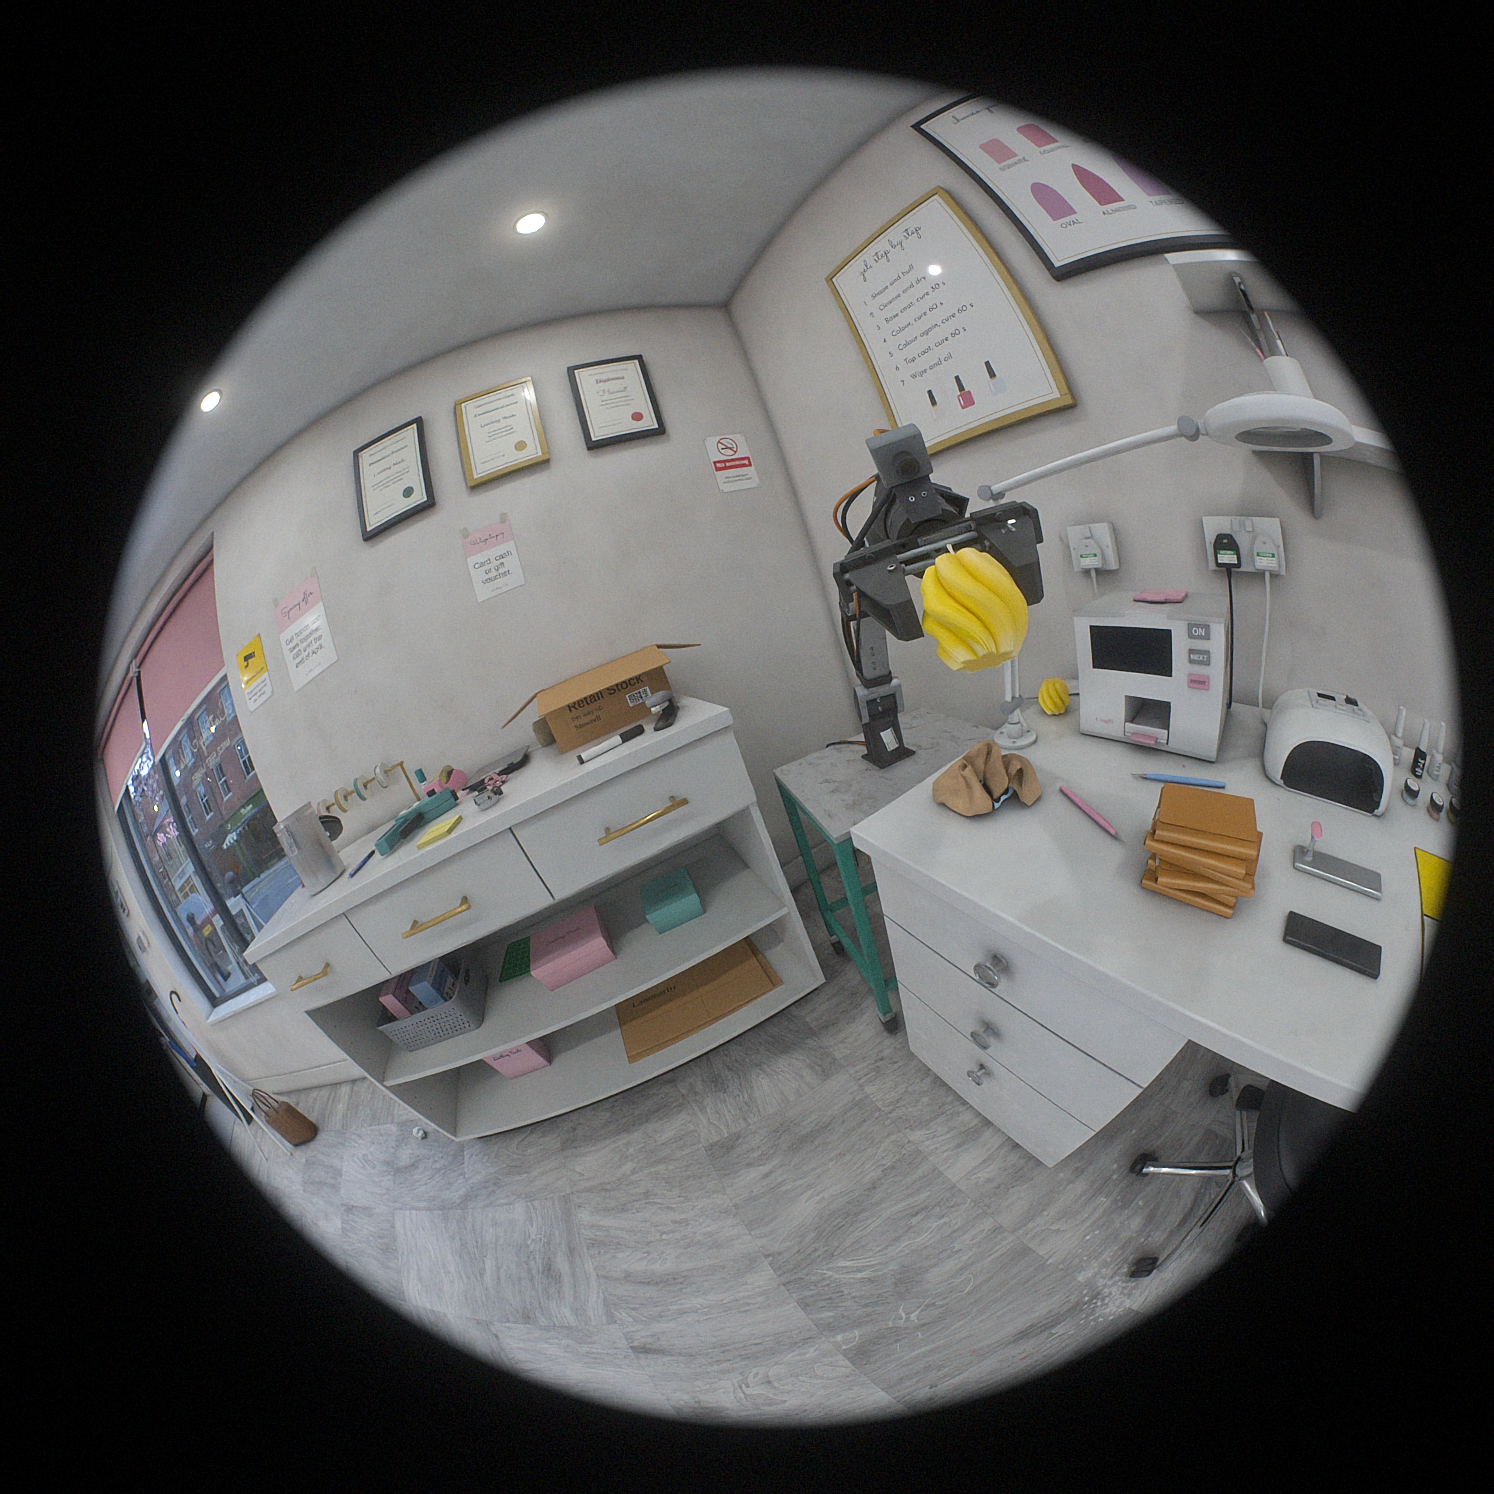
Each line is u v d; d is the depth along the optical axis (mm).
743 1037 989
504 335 670
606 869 679
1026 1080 380
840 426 941
